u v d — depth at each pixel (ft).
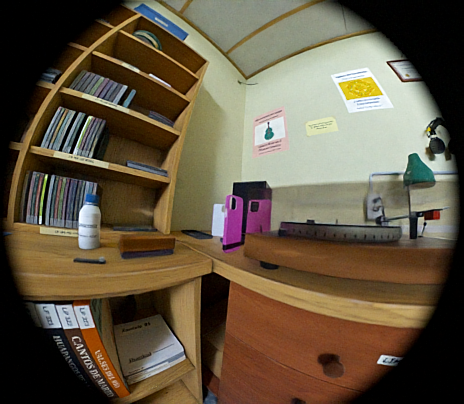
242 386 0.491
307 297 0.408
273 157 2.650
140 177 1.053
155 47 0.826
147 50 0.793
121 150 1.227
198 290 0.768
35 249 0.201
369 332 0.213
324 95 1.829
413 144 0.737
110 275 0.353
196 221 2.206
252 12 1.185
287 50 2.181
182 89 1.594
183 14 1.173
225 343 0.708
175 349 0.729
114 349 0.447
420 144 0.638
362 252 0.335
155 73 1.193
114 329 0.684
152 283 0.490
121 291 0.374
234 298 0.732
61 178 0.493
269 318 0.549
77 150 0.569
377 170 1.250
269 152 2.727
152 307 1.420
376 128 1.193
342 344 0.269
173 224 1.871
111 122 0.892
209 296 2.226
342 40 1.150
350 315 0.270
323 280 0.489
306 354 0.353
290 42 1.883
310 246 0.490
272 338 0.502
